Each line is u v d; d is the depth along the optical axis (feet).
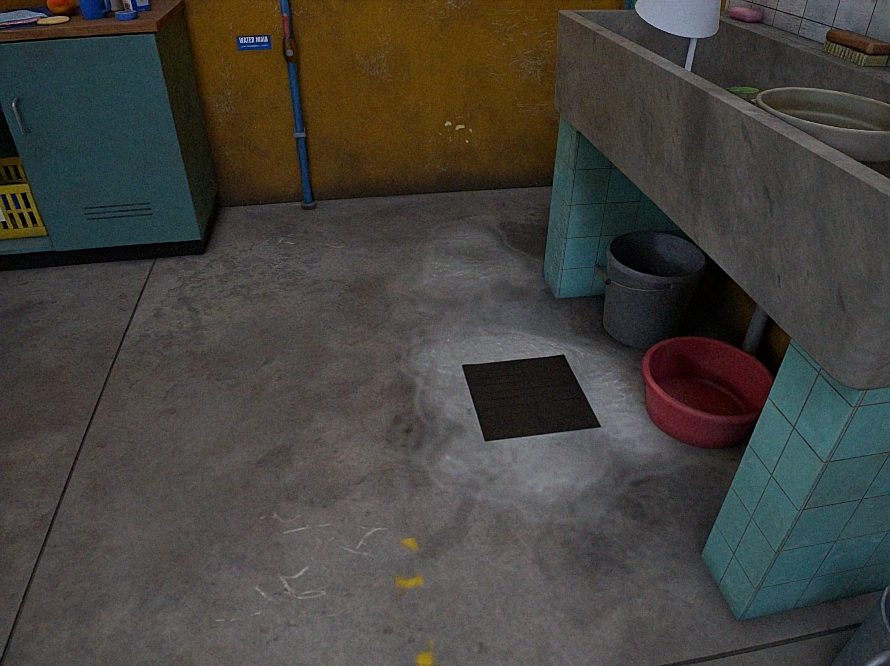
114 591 3.955
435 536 4.340
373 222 8.239
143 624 3.781
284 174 8.488
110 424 5.184
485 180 9.039
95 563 4.117
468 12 7.673
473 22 7.752
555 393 5.536
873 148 2.967
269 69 7.673
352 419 5.268
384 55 7.809
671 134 3.861
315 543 4.283
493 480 4.749
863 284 2.489
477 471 4.820
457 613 3.879
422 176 8.843
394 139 8.464
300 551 4.229
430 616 3.862
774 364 5.669
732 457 4.942
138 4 6.228
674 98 3.761
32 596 3.905
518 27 7.875
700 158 3.574
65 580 4.007
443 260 7.440
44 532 4.304
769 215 3.030
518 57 8.096
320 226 8.139
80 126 6.232
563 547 4.272
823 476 3.040
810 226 2.753
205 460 4.879
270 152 8.280
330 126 8.216
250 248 7.654
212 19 7.235
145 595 3.939
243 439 5.068
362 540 4.308
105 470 4.778
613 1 7.869
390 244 7.752
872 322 2.491
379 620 3.837
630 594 3.985
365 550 4.243
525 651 3.684
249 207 8.601
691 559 4.192
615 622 3.831
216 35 7.343
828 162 2.586
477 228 8.119
